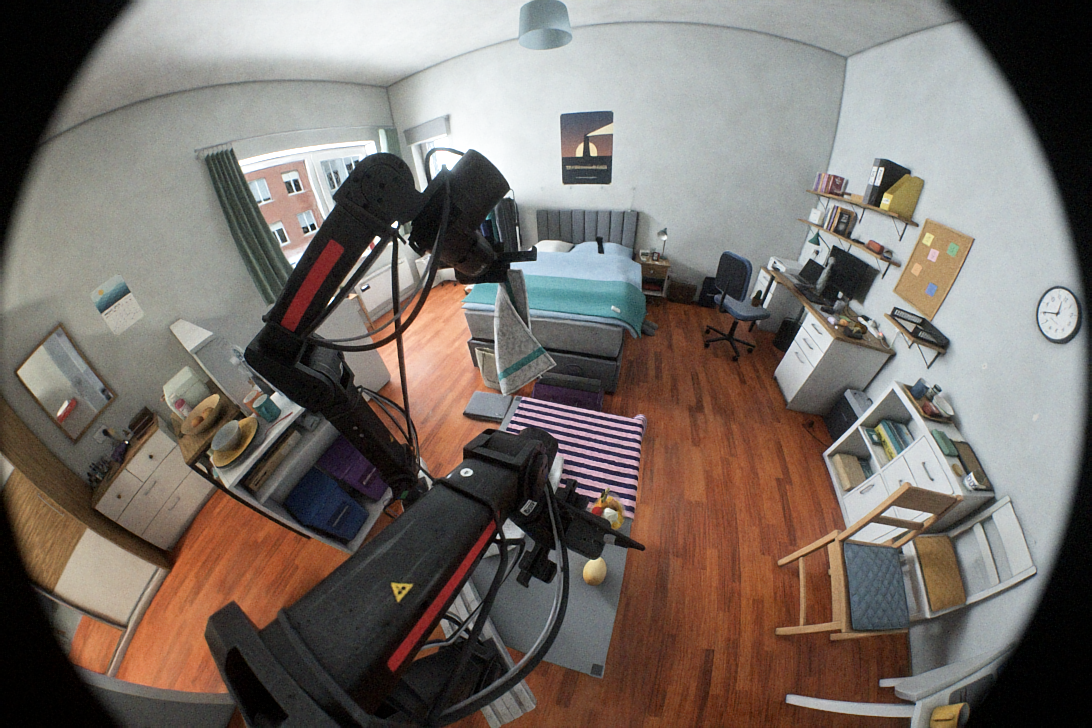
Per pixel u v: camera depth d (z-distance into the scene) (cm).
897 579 39.7
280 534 118.0
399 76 208.5
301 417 95.5
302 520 90.9
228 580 87.6
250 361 20.5
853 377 127.1
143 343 90.3
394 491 43.9
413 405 202.5
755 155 180.7
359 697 5.4
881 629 32.2
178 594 66.5
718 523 116.9
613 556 45.2
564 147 243.2
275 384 23.3
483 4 110.0
